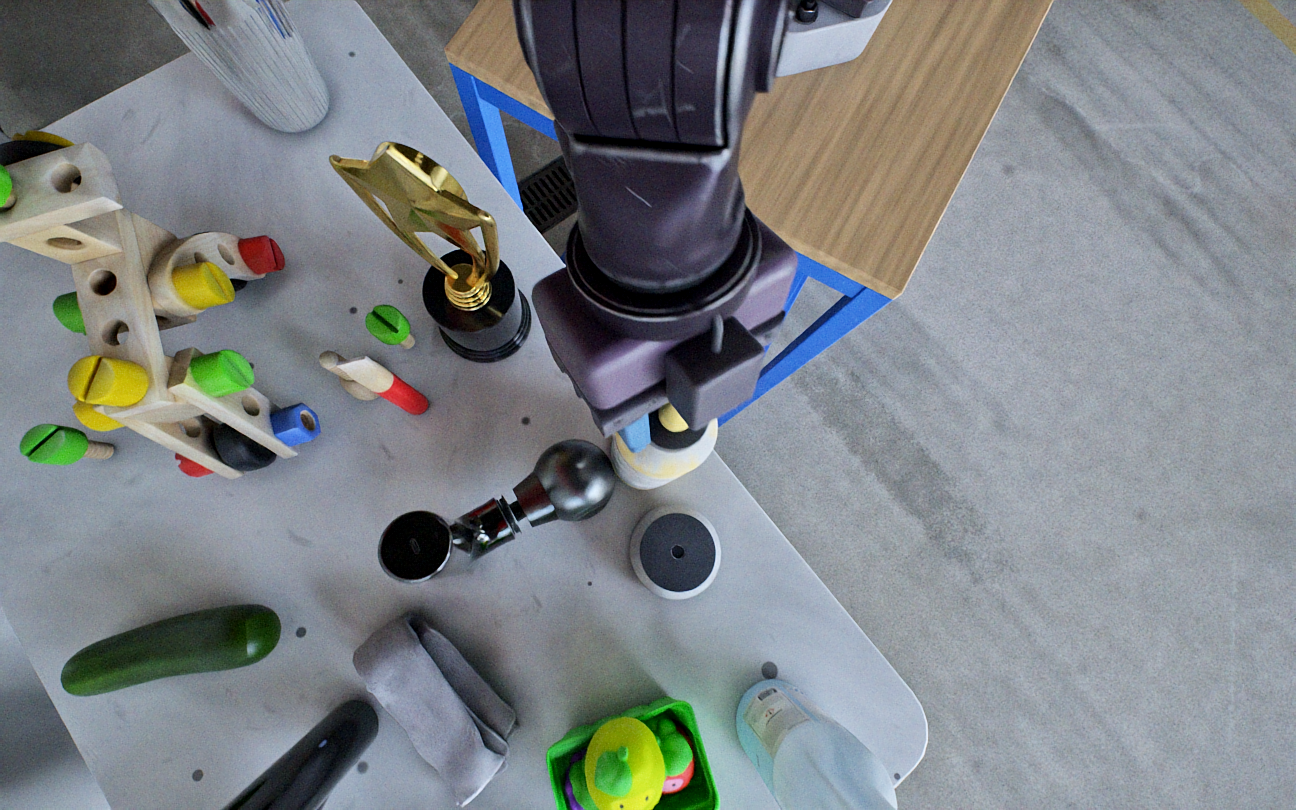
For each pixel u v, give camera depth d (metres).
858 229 0.500
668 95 0.104
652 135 0.119
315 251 0.475
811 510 1.190
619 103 0.109
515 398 0.456
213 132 0.494
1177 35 1.503
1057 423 1.258
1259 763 1.126
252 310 0.461
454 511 0.434
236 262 0.421
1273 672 1.165
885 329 1.289
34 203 0.284
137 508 0.424
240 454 0.390
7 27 1.346
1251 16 1.530
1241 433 1.272
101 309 0.327
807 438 1.224
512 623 0.418
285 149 0.494
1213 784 1.114
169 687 0.400
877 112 0.526
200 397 0.344
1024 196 1.379
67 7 1.364
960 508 1.206
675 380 0.184
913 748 0.414
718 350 0.174
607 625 0.421
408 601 0.418
